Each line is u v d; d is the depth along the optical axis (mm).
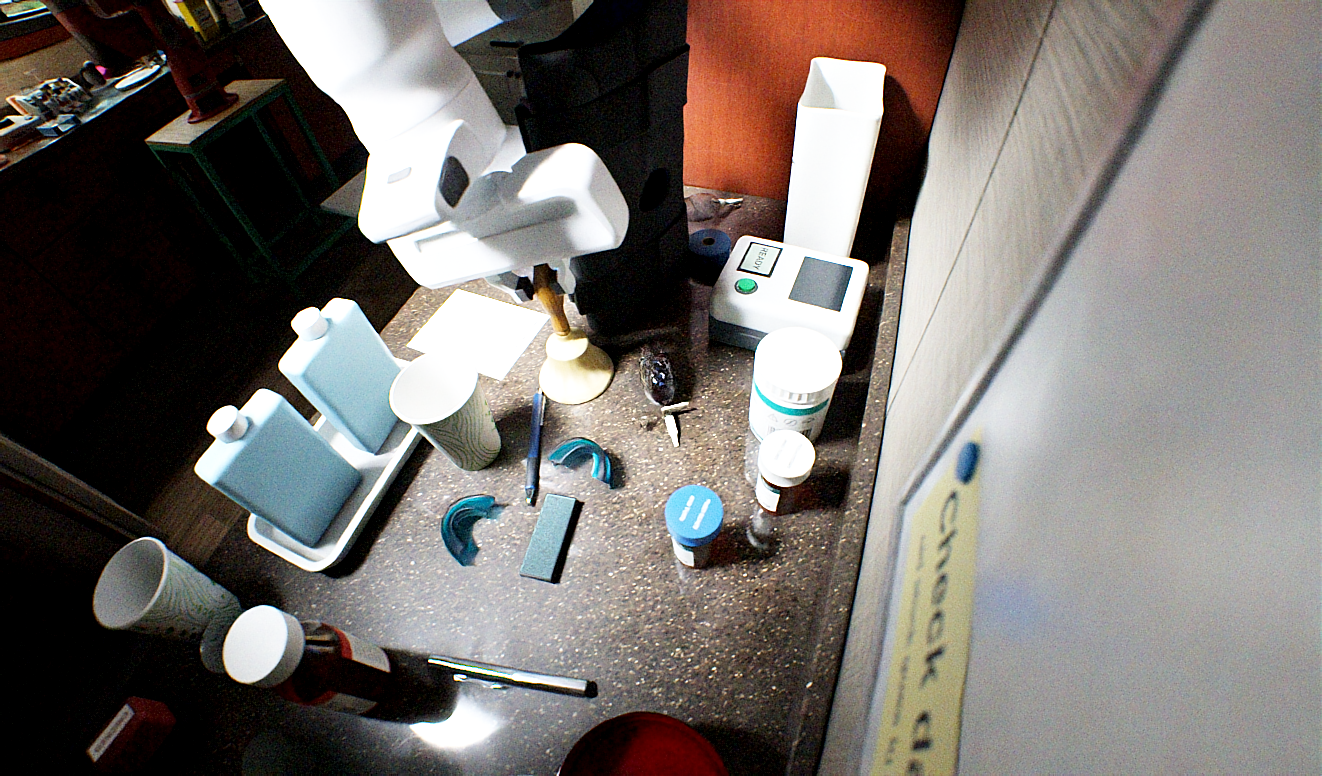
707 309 634
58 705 1205
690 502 402
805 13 549
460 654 425
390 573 471
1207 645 55
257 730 391
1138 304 90
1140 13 122
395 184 314
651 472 513
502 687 404
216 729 391
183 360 2002
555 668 415
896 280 559
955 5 485
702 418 545
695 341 606
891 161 651
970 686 121
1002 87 279
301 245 2390
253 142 2402
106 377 1838
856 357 575
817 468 502
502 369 602
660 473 512
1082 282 117
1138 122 97
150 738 344
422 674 417
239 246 2398
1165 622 63
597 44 391
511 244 412
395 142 310
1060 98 181
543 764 373
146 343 2018
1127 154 103
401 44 273
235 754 379
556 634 431
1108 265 105
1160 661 62
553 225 393
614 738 350
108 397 1903
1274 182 59
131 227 1783
